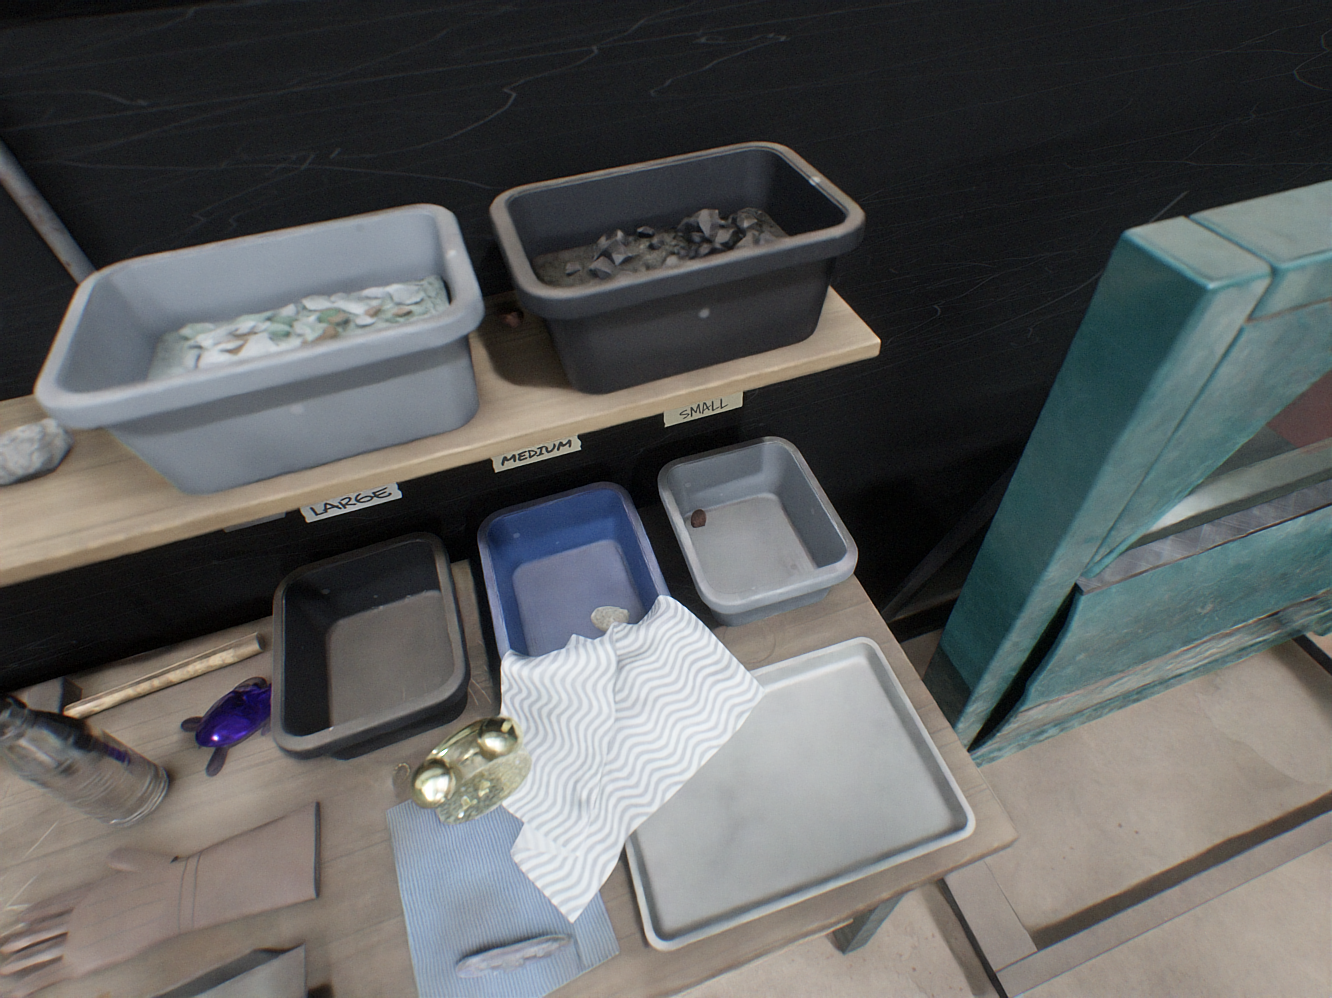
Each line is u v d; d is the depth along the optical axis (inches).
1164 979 52.12
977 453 56.99
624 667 34.50
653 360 27.04
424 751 34.64
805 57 30.43
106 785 30.26
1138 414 25.21
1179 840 58.43
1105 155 39.93
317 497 25.20
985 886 51.79
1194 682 67.77
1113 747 63.84
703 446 45.34
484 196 29.89
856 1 29.54
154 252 27.15
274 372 21.30
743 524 43.56
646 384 28.05
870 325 42.91
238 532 37.61
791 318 28.02
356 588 38.96
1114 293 24.59
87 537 23.64
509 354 29.76
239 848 31.43
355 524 39.97
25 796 33.86
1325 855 57.28
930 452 54.60
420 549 38.87
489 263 32.01
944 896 56.30
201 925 29.55
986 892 51.52
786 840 31.20
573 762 33.30
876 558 63.37
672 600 35.13
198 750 35.10
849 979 52.83
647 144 30.71
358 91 25.79
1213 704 66.22
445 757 29.73
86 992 28.39
